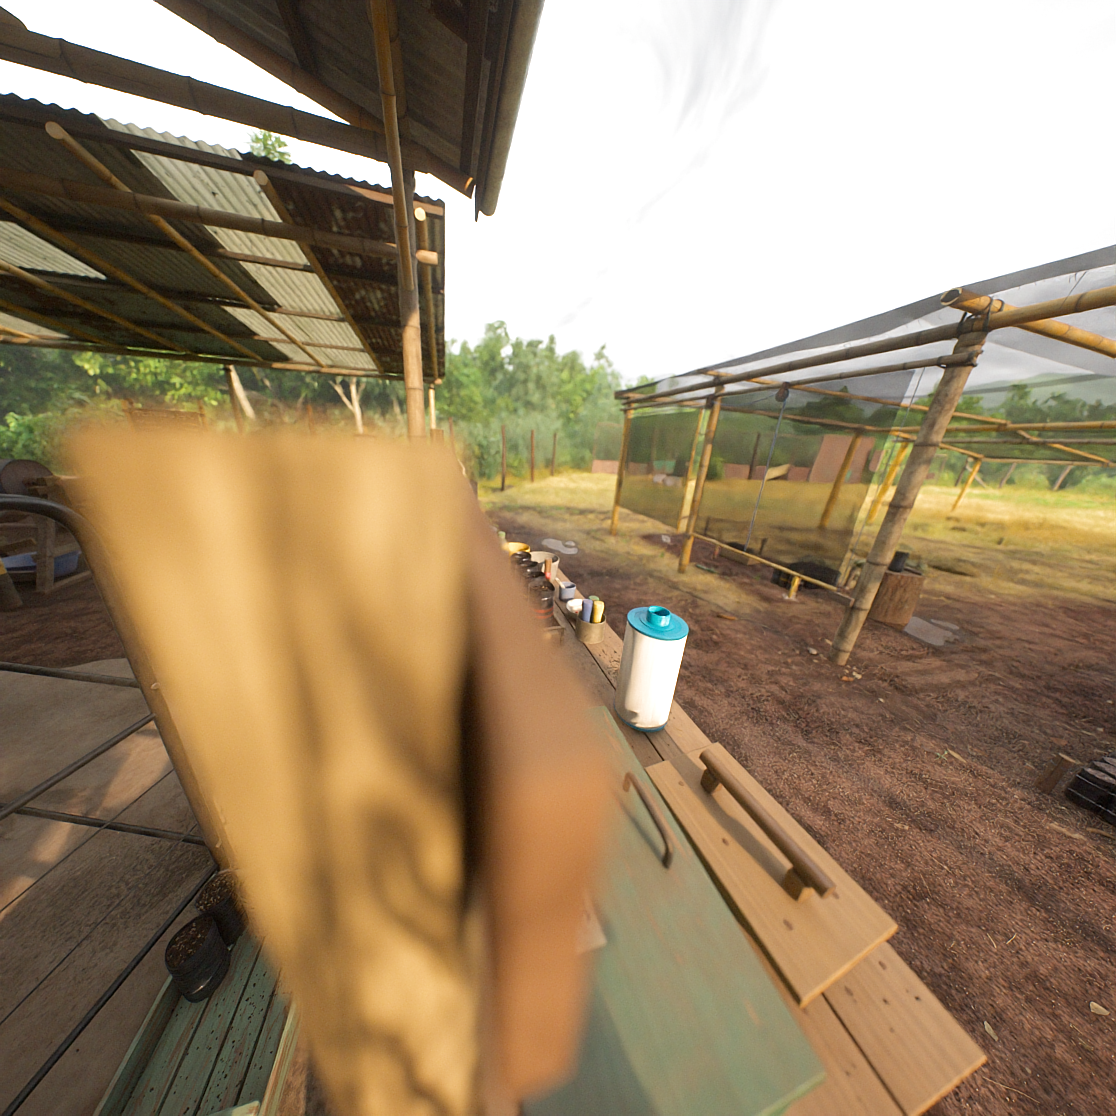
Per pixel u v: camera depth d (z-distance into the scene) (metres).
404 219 1.399
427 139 1.702
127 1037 0.760
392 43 1.119
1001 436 5.511
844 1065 0.343
